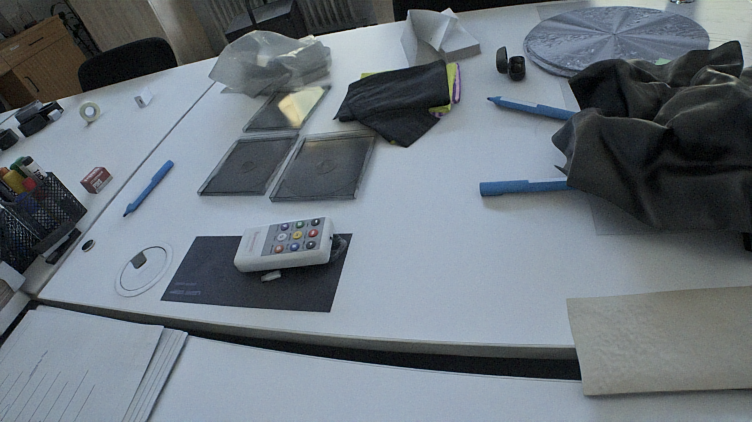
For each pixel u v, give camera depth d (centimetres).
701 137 33.7
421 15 78.2
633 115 40.6
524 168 48.0
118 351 42.8
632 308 31.9
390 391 33.7
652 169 37.3
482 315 35.8
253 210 55.1
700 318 29.6
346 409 33.4
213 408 36.0
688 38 57.1
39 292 54.9
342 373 35.9
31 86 269.0
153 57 121.0
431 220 45.7
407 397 32.9
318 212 51.5
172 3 289.0
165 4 282.6
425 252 42.7
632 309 31.8
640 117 40.4
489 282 38.1
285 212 53.1
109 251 57.2
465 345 34.3
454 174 50.3
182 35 301.2
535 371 38.6
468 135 55.3
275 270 46.0
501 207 44.5
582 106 49.1
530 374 39.3
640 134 35.8
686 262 33.7
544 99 57.1
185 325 45.3
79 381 40.9
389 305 39.1
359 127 63.5
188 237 54.6
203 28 324.8
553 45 65.3
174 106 92.0
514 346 33.0
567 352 32.2
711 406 25.9
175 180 66.8
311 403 34.5
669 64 46.8
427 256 42.2
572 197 42.9
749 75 42.2
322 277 43.6
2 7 277.7
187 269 49.8
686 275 32.9
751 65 49.1
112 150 84.2
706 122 33.0
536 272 37.5
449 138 55.8
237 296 44.5
